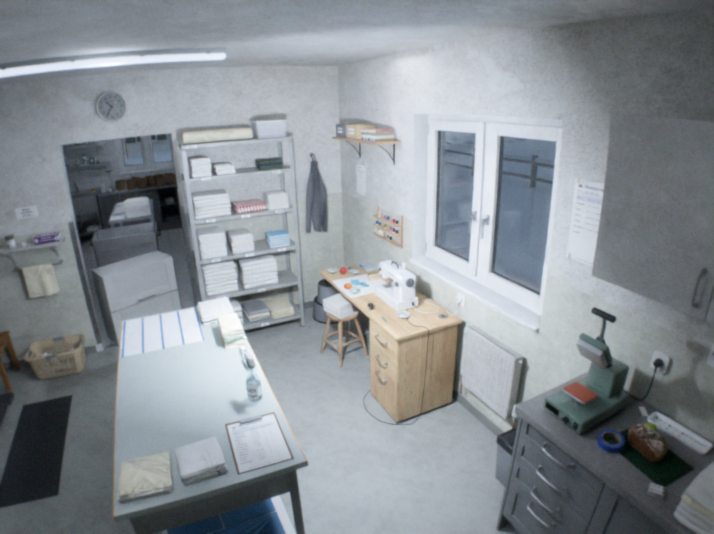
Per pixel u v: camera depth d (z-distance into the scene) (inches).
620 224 61.14
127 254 206.59
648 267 57.89
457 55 105.89
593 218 79.25
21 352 146.72
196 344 98.73
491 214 111.96
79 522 86.91
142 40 84.34
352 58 144.25
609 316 64.54
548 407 71.94
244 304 178.02
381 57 139.26
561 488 69.28
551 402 71.32
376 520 91.89
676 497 52.04
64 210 141.52
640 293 59.67
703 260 50.10
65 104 131.86
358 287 143.90
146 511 55.09
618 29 66.12
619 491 55.93
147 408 76.25
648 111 64.90
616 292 76.97
